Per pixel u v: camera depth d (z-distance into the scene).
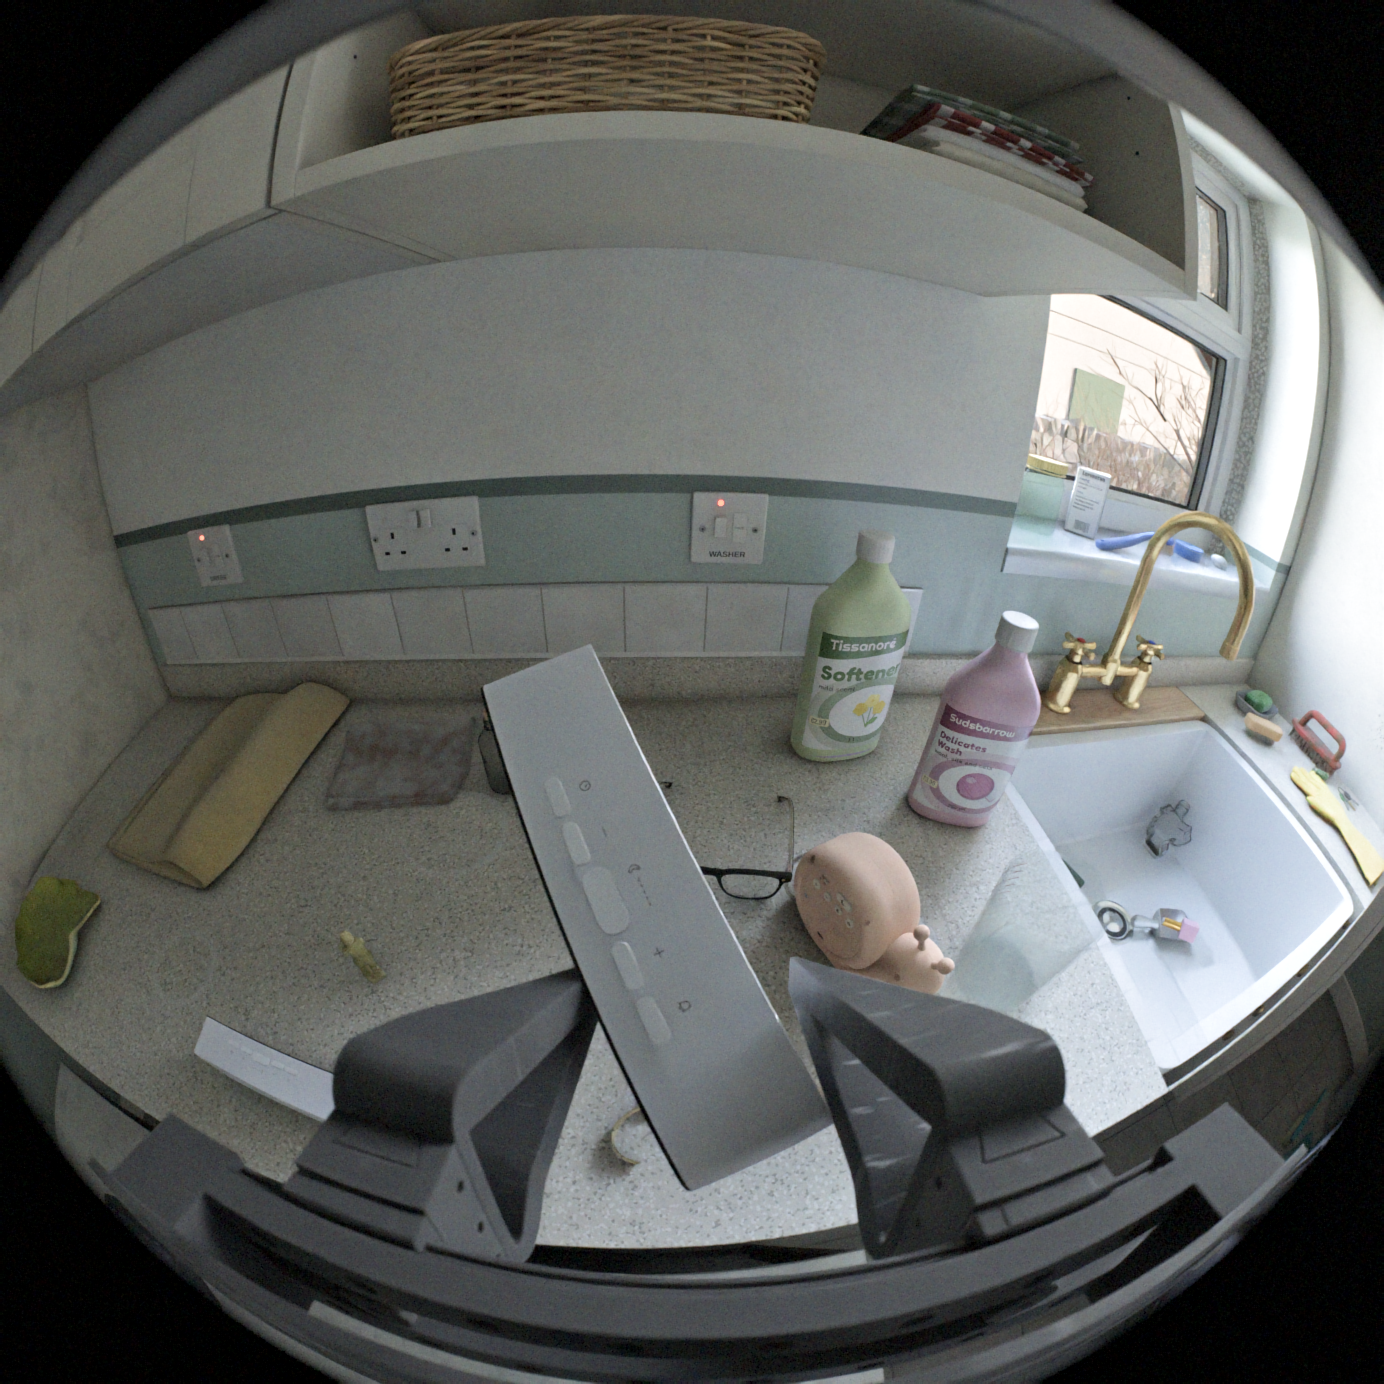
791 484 0.596
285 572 0.594
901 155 0.188
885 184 0.217
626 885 0.116
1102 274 0.256
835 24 0.223
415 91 0.170
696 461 0.576
